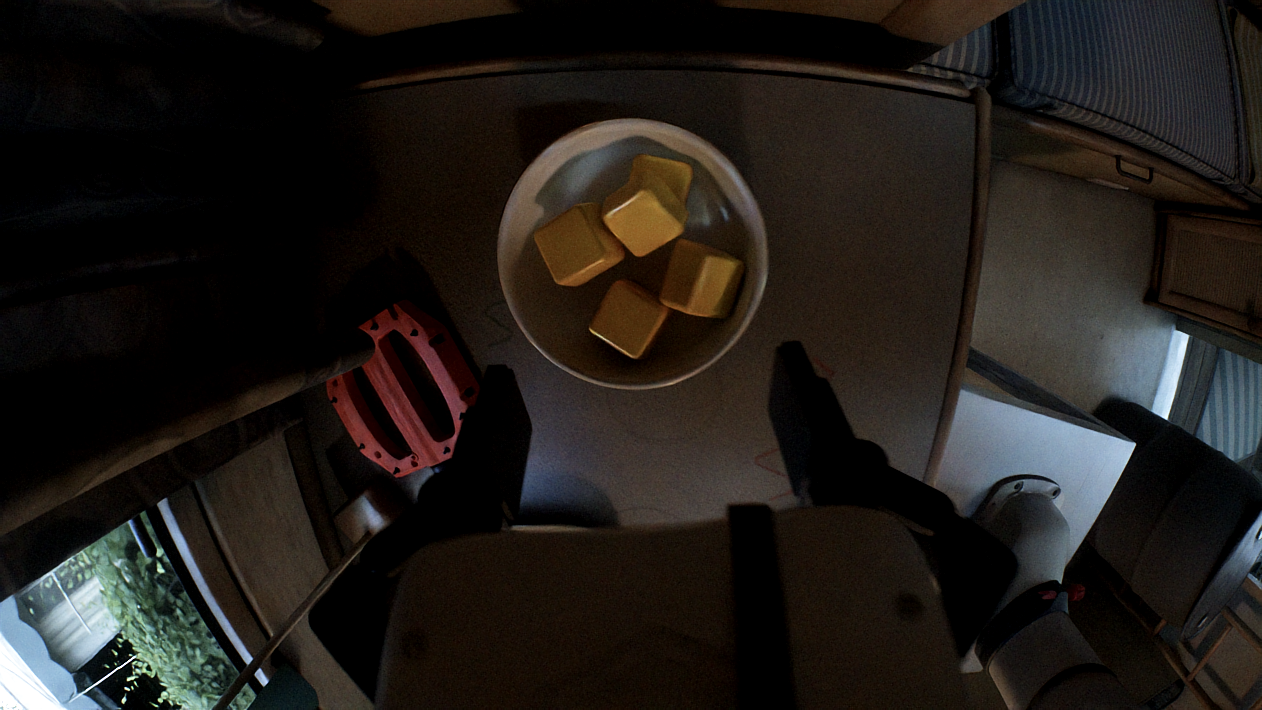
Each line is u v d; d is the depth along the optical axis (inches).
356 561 12.96
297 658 8.86
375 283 10.60
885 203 9.34
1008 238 38.41
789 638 2.26
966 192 9.11
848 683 1.98
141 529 5.66
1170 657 21.01
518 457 5.16
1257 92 14.30
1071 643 10.15
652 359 8.37
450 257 10.30
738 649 2.15
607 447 11.05
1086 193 36.36
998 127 24.92
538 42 11.88
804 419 4.44
